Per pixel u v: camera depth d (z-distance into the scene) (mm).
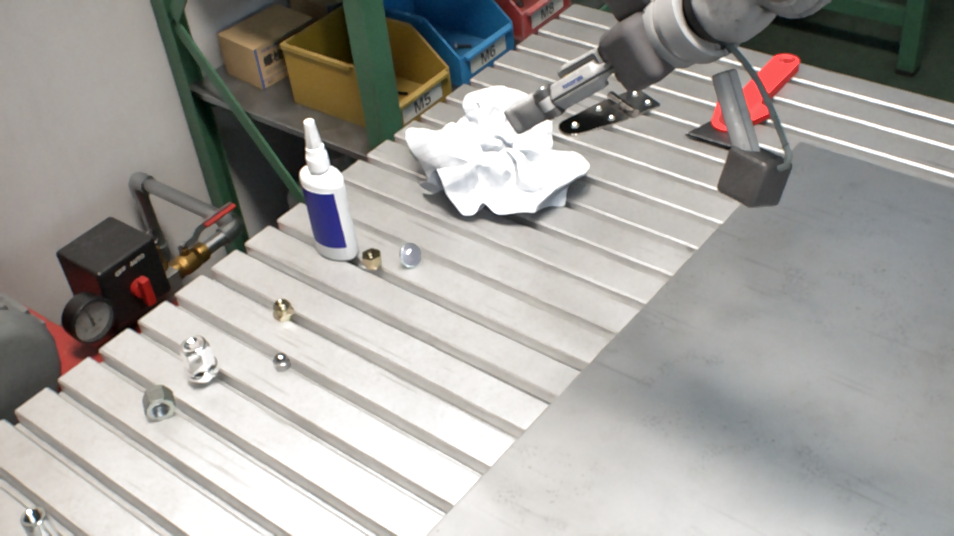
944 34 2750
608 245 896
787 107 1022
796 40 2796
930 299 786
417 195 973
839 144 975
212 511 728
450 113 1070
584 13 1196
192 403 805
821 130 989
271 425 781
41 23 1546
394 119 1506
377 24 1416
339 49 1735
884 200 875
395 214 955
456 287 875
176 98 1776
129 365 843
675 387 746
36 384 1247
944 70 2627
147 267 1423
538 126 979
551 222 926
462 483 726
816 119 1002
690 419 723
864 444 694
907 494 662
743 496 673
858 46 2746
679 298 812
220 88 1695
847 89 1035
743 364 756
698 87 1062
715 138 987
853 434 701
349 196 982
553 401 748
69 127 1637
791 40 2799
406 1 1822
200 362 802
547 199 921
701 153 980
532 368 799
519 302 854
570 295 854
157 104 1750
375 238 932
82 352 1411
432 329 840
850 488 670
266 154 1718
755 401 730
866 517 653
